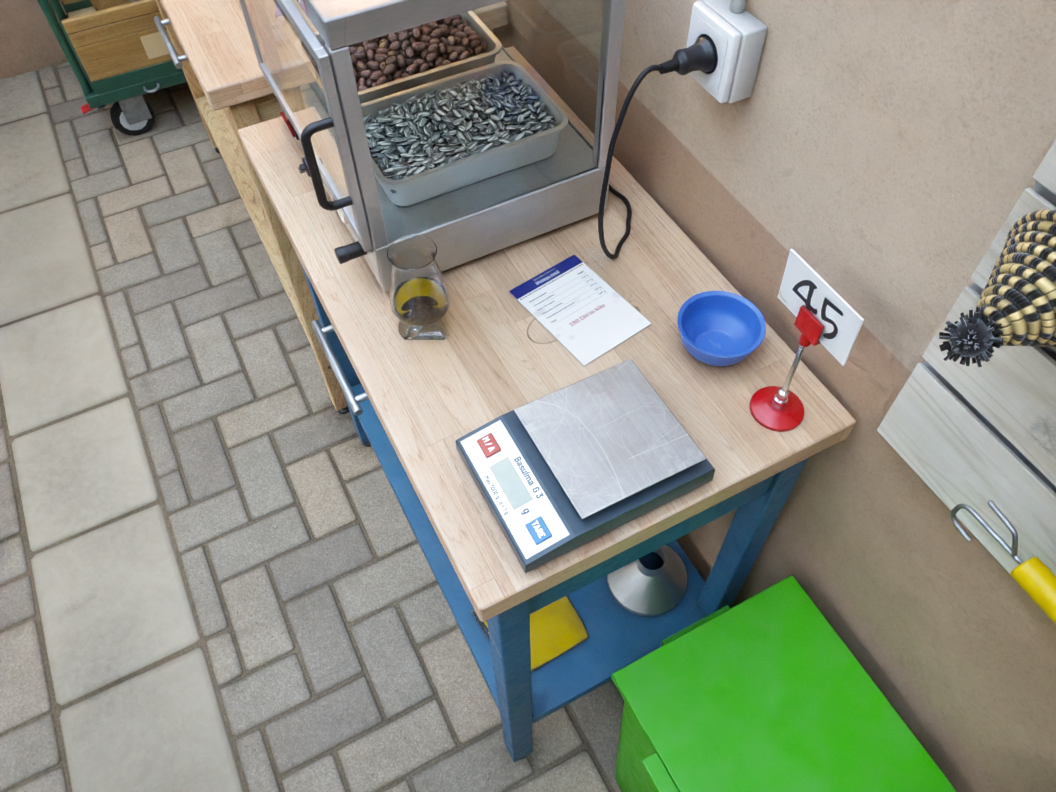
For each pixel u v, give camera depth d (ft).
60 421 6.395
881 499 3.096
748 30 2.635
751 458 2.876
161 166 8.179
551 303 3.306
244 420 6.360
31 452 6.219
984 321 1.880
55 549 5.743
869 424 2.985
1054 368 2.108
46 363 6.720
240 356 6.755
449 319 3.270
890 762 3.250
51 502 5.964
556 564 2.651
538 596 2.995
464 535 2.715
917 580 3.091
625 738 3.922
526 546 2.586
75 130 8.550
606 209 3.636
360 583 5.571
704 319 3.197
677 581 4.610
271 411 6.408
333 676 5.203
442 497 2.799
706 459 2.740
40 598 5.533
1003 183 2.108
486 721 5.033
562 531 2.593
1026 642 2.689
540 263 3.446
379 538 5.763
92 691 5.180
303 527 5.817
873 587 3.379
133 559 5.693
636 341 3.192
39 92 8.929
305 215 3.637
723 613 3.615
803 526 3.700
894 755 3.265
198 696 5.141
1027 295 1.831
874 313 2.733
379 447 5.274
